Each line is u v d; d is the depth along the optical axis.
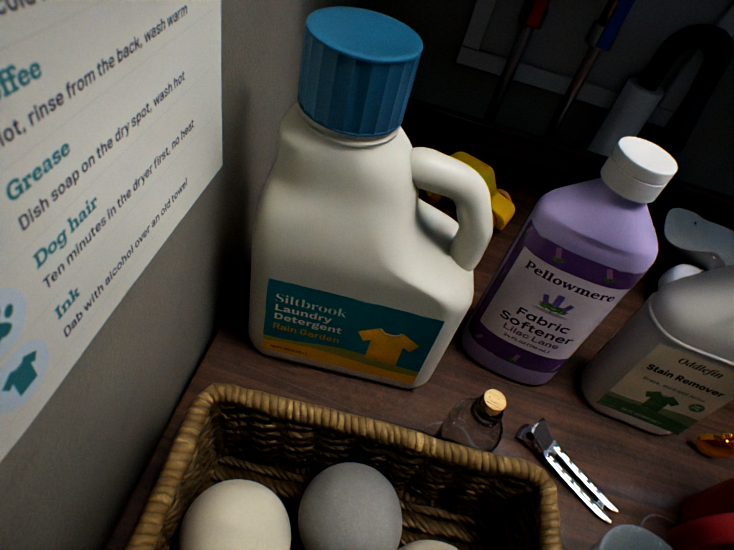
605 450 0.436
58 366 0.215
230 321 0.450
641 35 0.628
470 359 0.474
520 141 0.670
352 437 0.325
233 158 0.367
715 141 0.702
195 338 0.406
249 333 0.426
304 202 0.314
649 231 0.338
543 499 0.307
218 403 0.312
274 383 0.417
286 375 0.424
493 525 0.358
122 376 0.288
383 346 0.392
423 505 0.366
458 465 0.329
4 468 0.202
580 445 0.435
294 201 0.315
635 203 0.324
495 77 0.711
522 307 0.403
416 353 0.392
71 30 0.164
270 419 0.316
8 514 0.217
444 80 0.730
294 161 0.303
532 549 0.302
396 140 0.306
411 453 0.319
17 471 0.211
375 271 0.335
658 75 0.615
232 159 0.366
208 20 0.259
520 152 0.681
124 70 0.200
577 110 0.717
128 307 0.270
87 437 0.265
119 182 0.222
